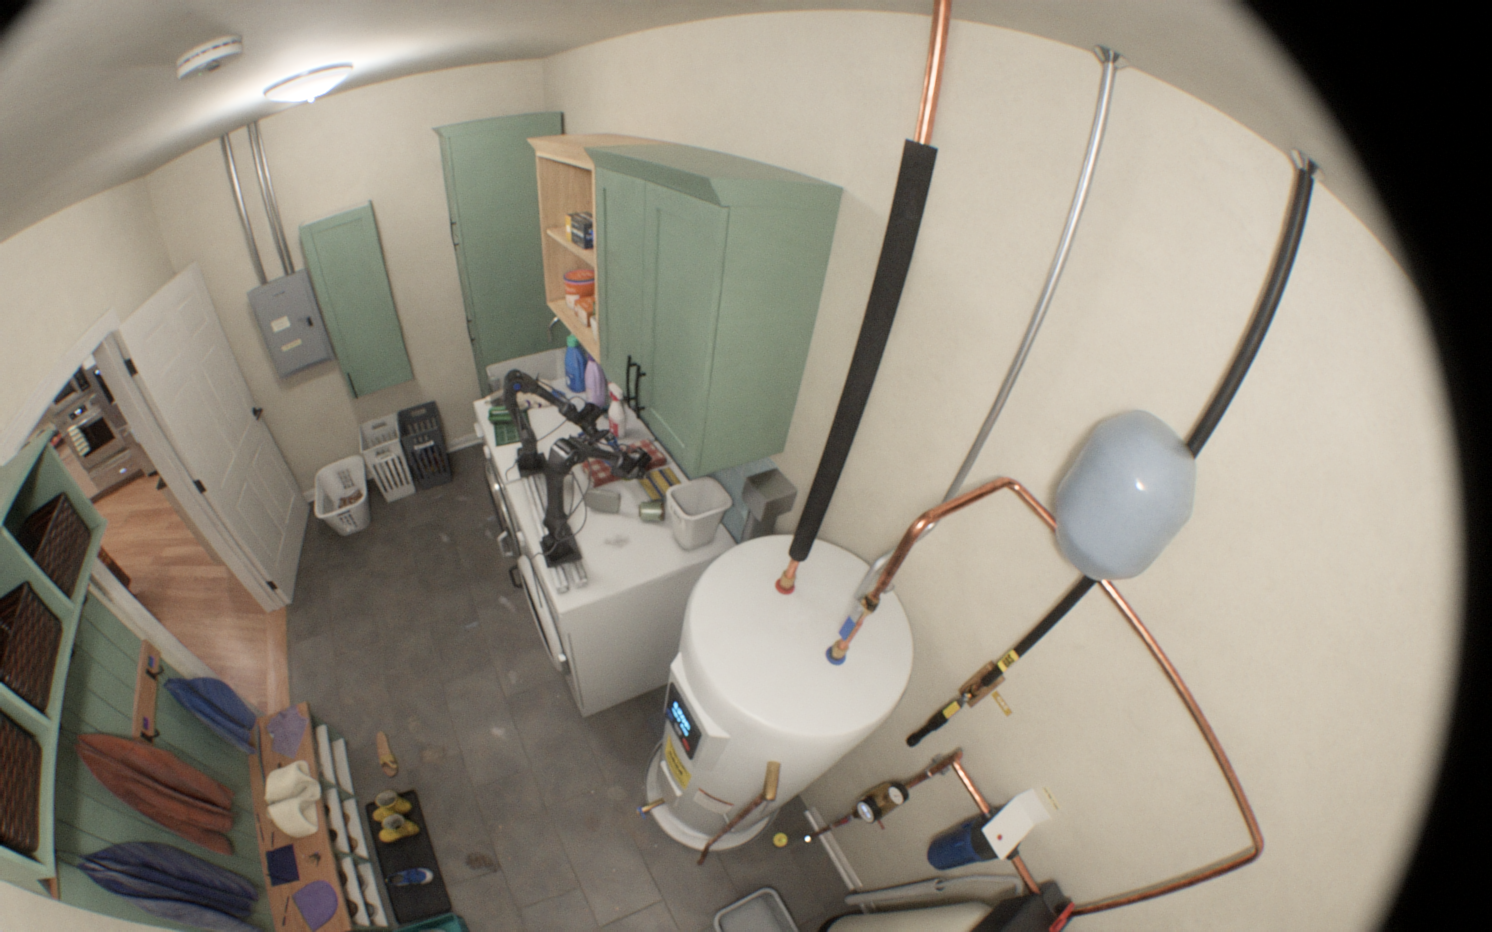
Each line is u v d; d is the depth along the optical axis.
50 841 0.398
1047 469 0.730
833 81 0.727
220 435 2.153
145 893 0.722
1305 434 0.225
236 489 2.289
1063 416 0.661
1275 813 0.278
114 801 0.822
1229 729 0.413
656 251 1.155
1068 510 0.556
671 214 1.026
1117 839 0.659
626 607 1.827
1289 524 0.284
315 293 2.387
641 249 1.210
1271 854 0.260
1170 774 0.539
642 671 2.306
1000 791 1.016
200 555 3.046
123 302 1.275
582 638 1.855
